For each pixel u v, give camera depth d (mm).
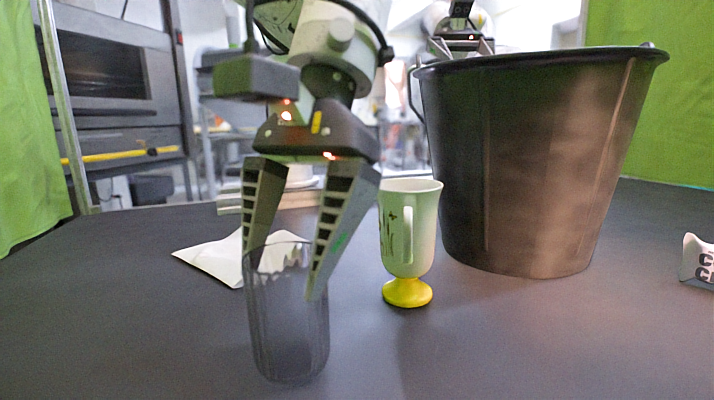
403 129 4328
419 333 317
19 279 449
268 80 205
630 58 321
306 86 257
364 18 248
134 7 5205
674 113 913
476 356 283
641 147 1010
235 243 561
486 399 239
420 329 323
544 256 402
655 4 938
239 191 849
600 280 404
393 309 359
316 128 243
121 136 1214
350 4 239
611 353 280
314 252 232
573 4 3994
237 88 202
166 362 285
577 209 379
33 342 314
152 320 348
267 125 277
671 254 470
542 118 343
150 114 1302
